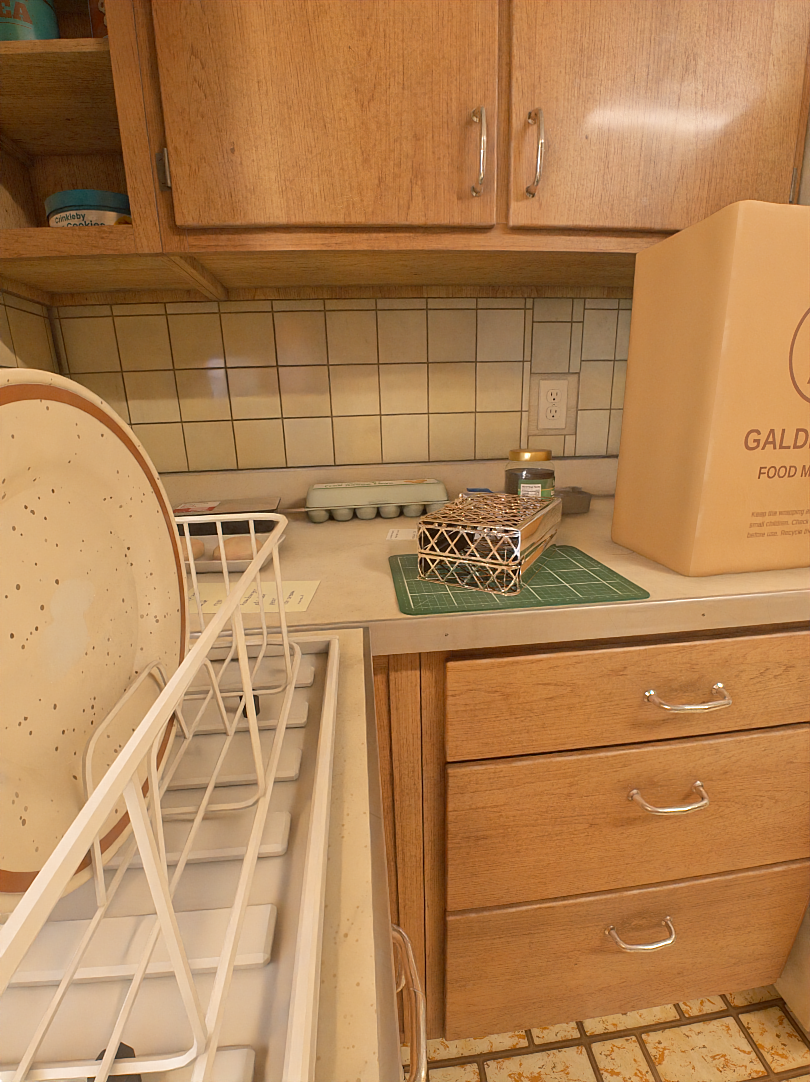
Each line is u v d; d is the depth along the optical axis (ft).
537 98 2.070
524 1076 2.510
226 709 1.087
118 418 0.727
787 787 2.120
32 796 0.504
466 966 2.247
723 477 1.811
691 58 2.076
